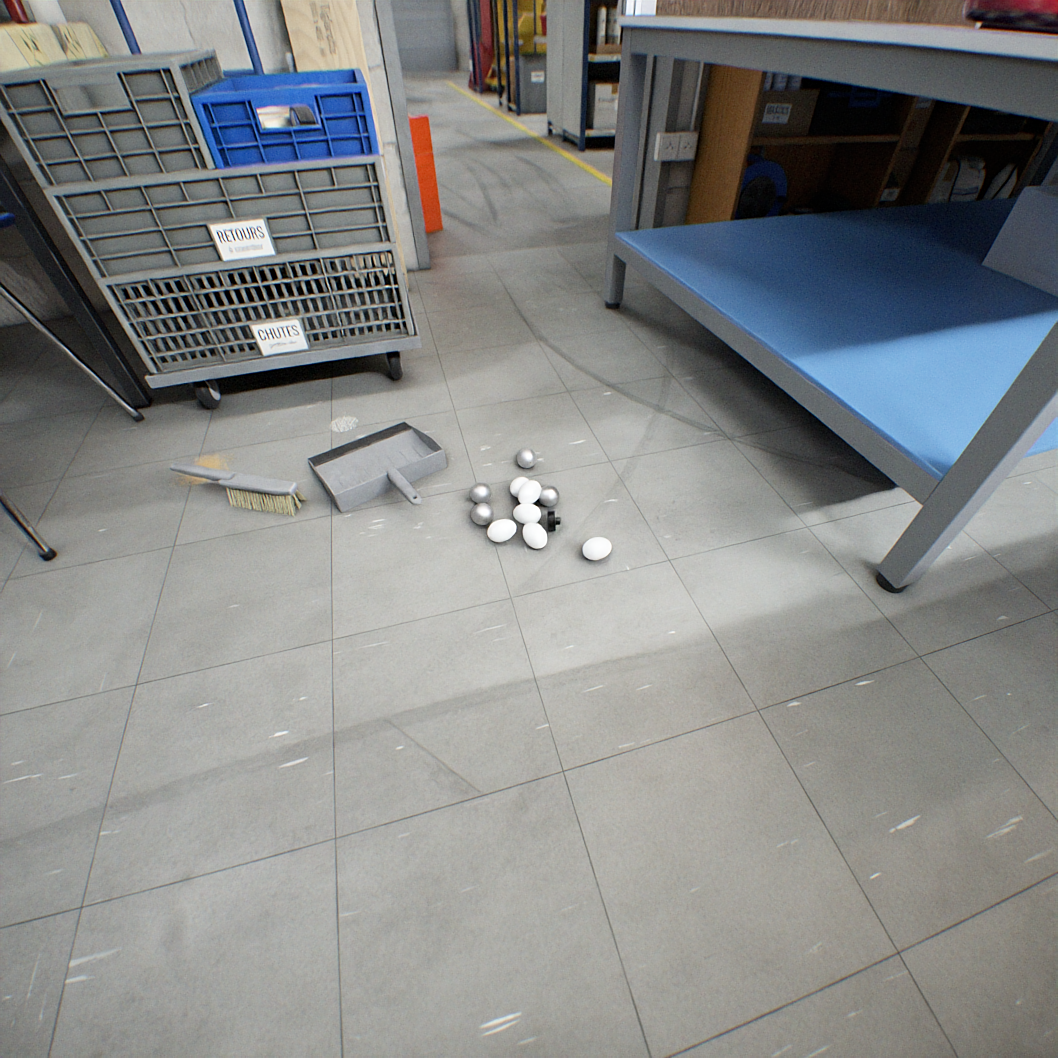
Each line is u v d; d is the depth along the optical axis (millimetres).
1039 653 786
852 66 692
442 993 519
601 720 723
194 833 622
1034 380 584
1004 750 683
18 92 758
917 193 1961
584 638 816
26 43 948
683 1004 511
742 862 600
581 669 778
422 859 605
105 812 637
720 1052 484
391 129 1595
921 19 1368
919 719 717
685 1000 513
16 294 1606
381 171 971
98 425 1237
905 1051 479
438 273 1895
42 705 736
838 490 1054
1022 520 991
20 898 569
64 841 612
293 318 1118
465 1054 486
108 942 543
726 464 1113
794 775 668
